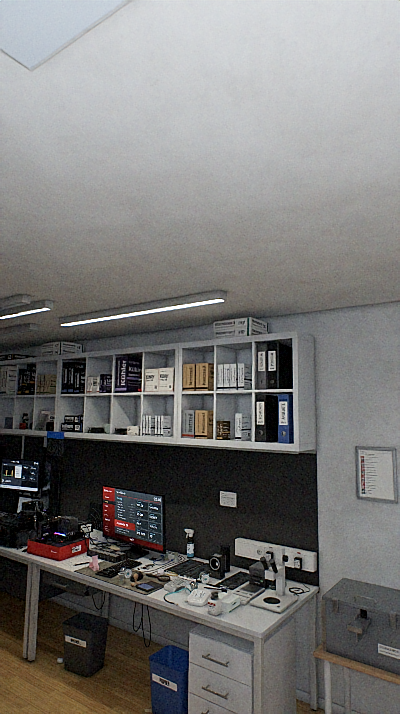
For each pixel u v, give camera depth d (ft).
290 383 10.591
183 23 2.827
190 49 3.028
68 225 5.908
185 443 11.150
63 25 2.717
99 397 13.921
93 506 14.060
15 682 10.304
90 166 4.484
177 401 11.442
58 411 14.130
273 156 4.269
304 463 10.326
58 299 9.798
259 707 7.620
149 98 3.504
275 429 10.377
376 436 9.511
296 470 10.417
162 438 11.589
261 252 6.799
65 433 13.818
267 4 2.688
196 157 4.303
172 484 12.435
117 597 13.166
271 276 7.972
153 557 11.677
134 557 11.512
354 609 8.072
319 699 9.558
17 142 4.100
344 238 6.221
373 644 7.830
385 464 9.327
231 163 4.398
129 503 12.004
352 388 9.912
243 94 3.447
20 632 12.640
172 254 6.935
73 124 3.833
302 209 5.361
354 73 3.221
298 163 4.382
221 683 8.176
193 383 11.254
